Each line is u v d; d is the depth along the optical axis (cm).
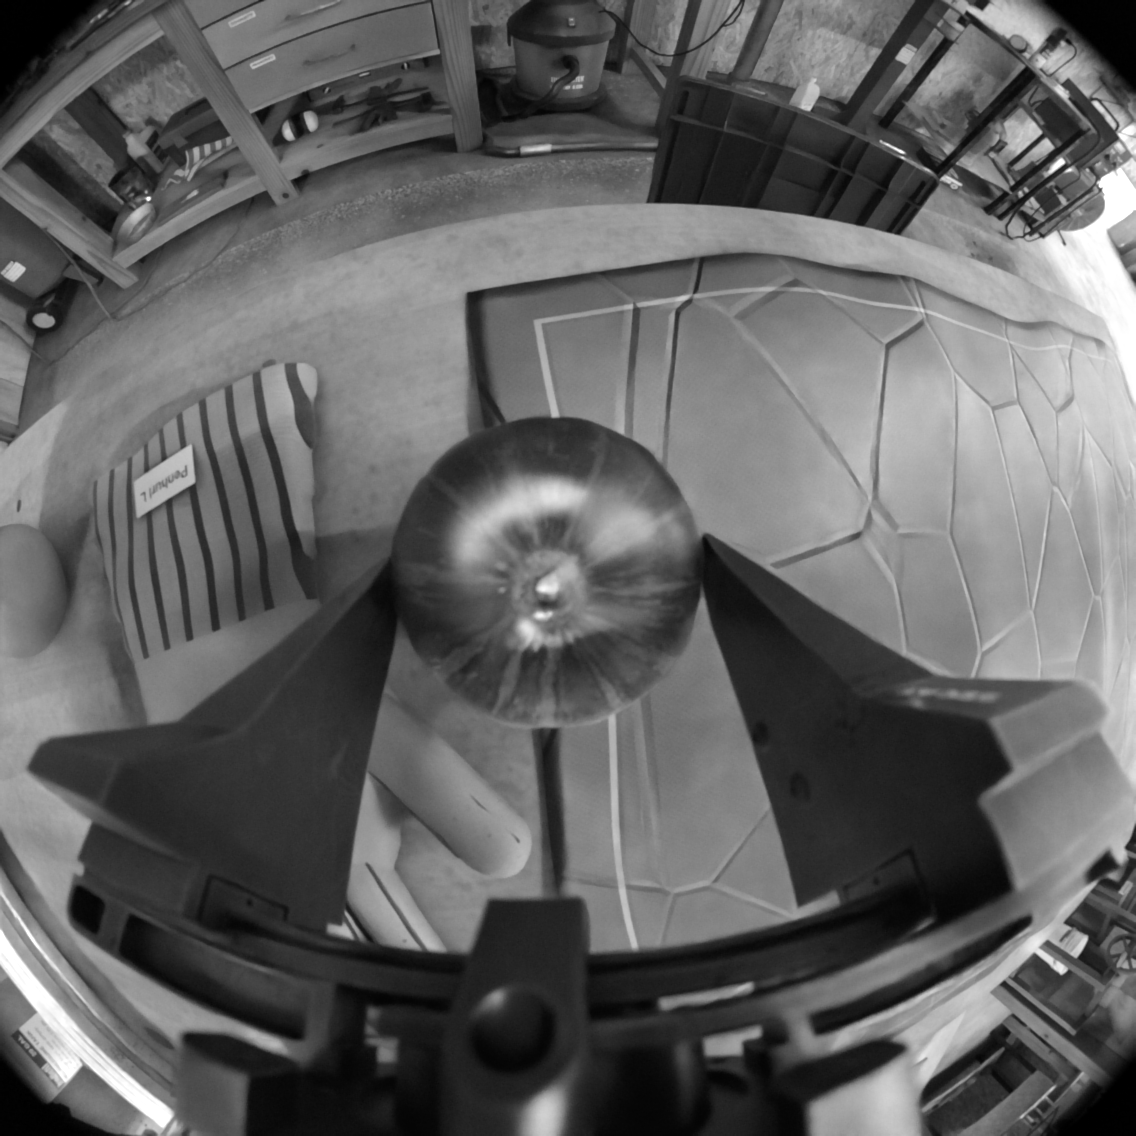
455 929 13.6
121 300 92.4
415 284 14.1
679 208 14.8
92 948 11.6
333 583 13.7
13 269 50.1
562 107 96.9
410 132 87.5
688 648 14.2
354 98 82.6
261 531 12.2
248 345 13.6
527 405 14.1
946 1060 108.8
